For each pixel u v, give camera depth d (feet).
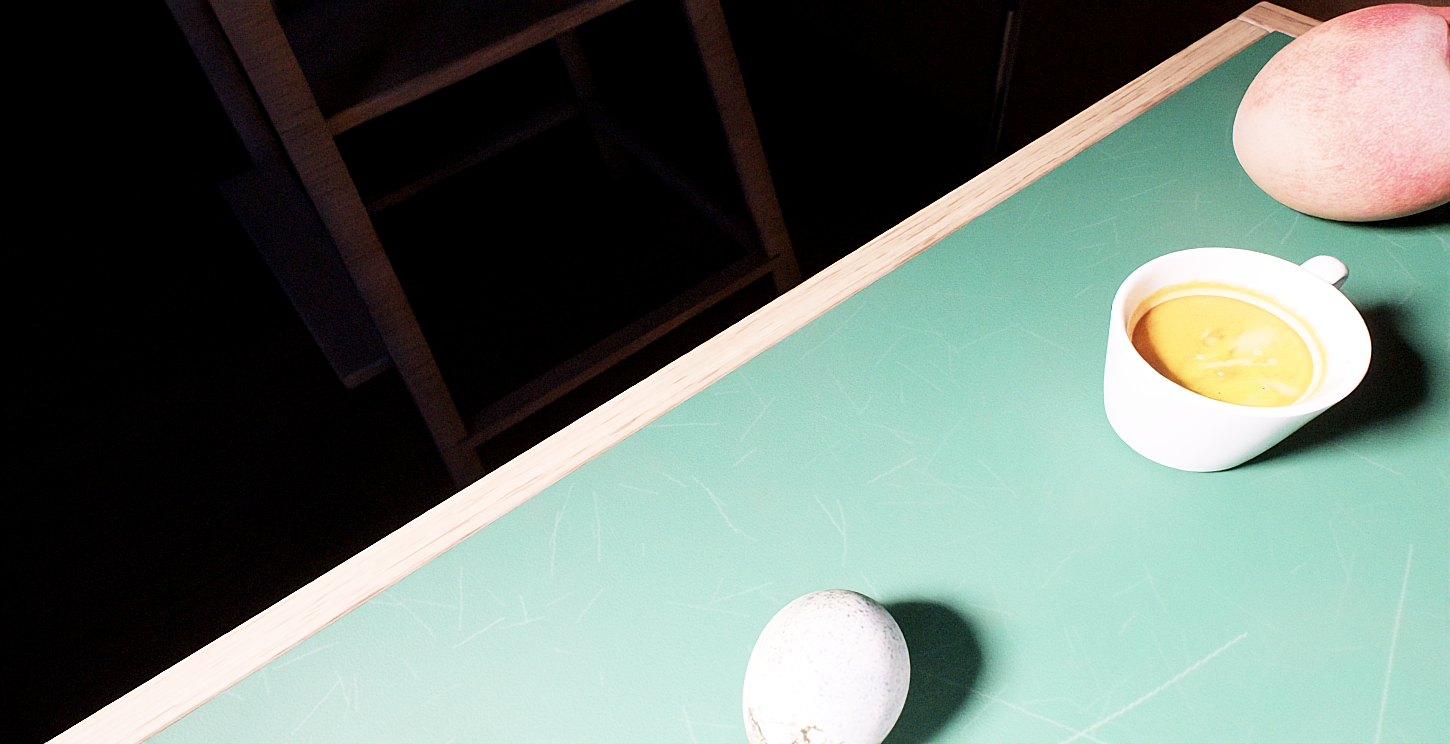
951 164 3.955
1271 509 0.871
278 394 4.113
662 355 4.020
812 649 0.696
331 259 3.104
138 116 5.658
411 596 0.907
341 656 0.876
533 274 4.434
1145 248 1.096
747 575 0.882
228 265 4.706
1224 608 0.816
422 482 3.727
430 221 4.767
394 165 4.456
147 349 4.379
